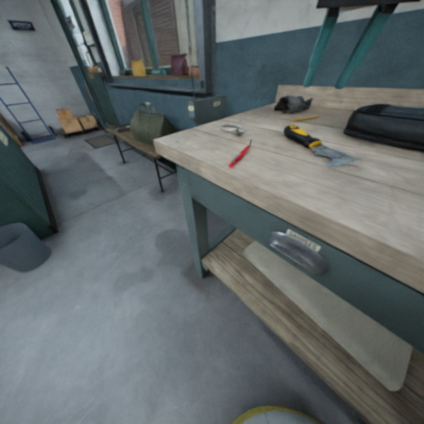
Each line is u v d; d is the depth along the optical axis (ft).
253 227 1.268
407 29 1.620
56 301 3.117
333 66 2.107
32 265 3.581
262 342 2.538
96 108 10.876
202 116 3.258
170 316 2.853
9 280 3.476
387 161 1.058
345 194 0.819
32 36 9.326
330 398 2.091
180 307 2.954
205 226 2.381
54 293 3.232
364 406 1.553
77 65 9.435
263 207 0.947
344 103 2.144
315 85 2.324
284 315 2.137
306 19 2.079
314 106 2.389
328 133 1.506
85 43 6.984
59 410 2.106
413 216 0.689
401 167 0.995
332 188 0.862
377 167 1.006
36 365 2.441
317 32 2.064
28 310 3.017
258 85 2.873
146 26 4.643
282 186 0.894
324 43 0.808
